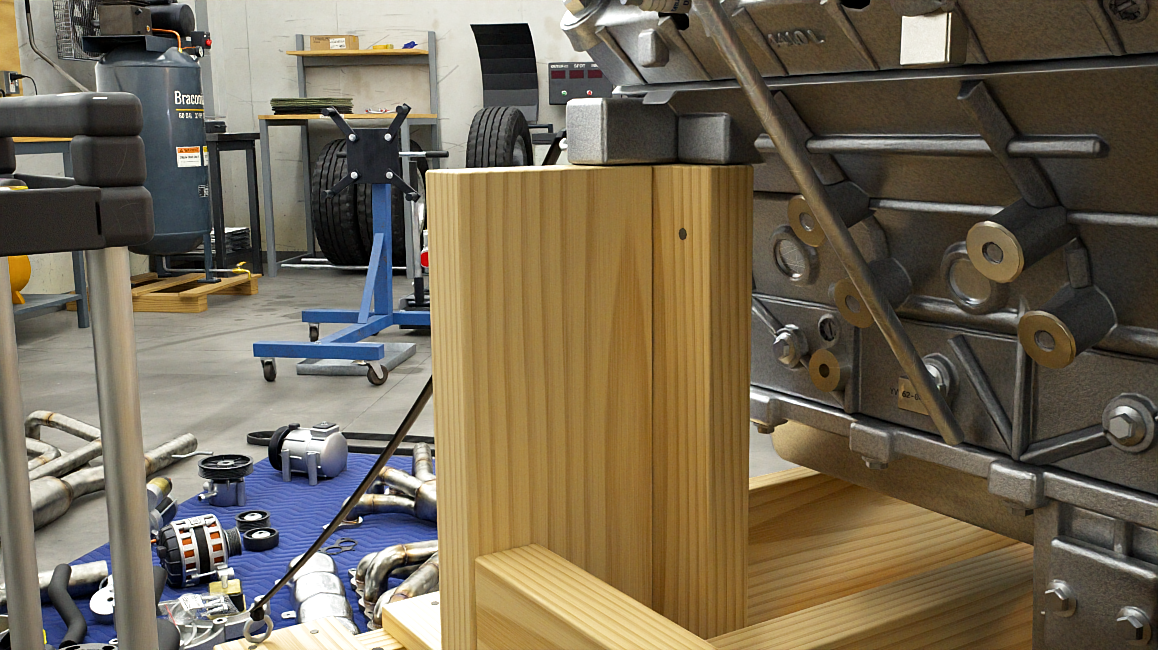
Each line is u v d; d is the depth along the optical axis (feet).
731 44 1.586
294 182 25.513
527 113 24.222
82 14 19.128
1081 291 1.636
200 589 7.722
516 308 1.915
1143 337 1.595
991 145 1.506
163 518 8.679
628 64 1.986
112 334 3.661
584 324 1.992
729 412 1.993
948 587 2.209
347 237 22.899
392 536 8.648
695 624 2.063
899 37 1.490
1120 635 1.656
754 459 10.549
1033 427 1.787
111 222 3.569
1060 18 1.294
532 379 1.951
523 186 1.889
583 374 2.006
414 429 11.725
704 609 2.036
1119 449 1.651
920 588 2.205
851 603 2.140
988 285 1.787
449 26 24.350
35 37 18.882
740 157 1.948
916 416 1.981
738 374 1.992
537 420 1.968
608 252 1.998
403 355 15.035
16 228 3.394
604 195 1.977
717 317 1.949
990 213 1.676
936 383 1.904
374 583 7.271
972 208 1.702
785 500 2.489
